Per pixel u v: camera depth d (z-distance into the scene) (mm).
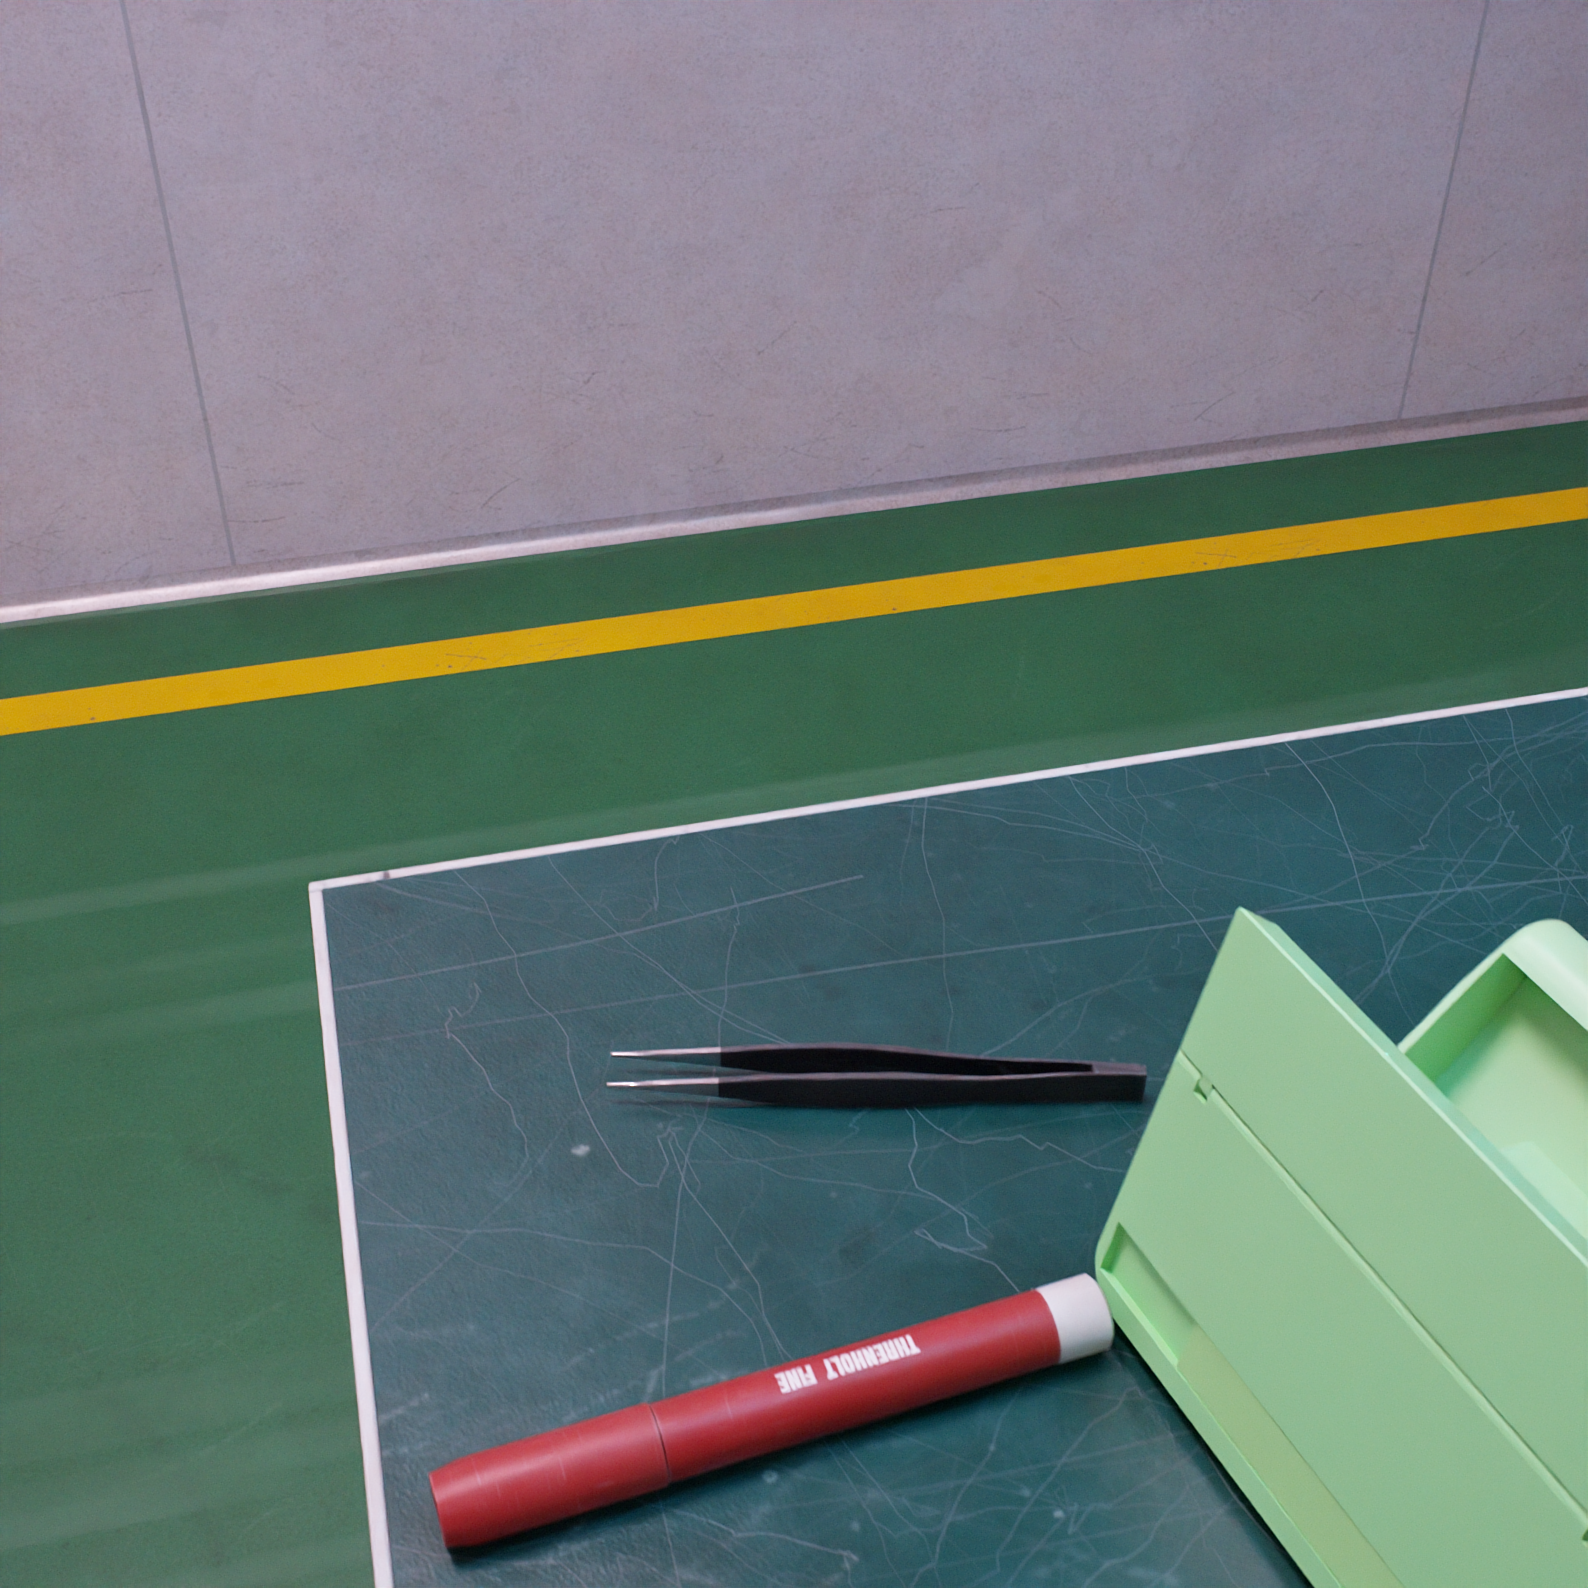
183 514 1895
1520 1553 340
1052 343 1995
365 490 1923
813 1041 492
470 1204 456
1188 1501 402
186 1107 1466
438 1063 487
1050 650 1875
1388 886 534
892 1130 472
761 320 1909
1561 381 2166
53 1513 1229
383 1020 497
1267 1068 380
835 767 1750
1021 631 1897
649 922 523
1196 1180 401
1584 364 2159
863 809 556
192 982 1558
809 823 551
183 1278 1356
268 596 1934
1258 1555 394
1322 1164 370
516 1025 496
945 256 1911
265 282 1777
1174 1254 409
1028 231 1915
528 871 537
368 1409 417
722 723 1794
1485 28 1894
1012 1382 422
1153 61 1839
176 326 1783
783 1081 472
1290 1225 379
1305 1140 374
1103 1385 422
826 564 1977
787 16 1739
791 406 1972
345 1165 463
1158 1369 417
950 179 1865
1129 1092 476
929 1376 409
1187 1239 405
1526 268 2068
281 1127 1452
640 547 1997
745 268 1873
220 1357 1311
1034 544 2003
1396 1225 356
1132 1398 419
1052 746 1772
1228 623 1907
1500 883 535
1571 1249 325
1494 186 2000
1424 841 547
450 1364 425
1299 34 1856
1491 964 428
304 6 1644
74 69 1634
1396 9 1862
